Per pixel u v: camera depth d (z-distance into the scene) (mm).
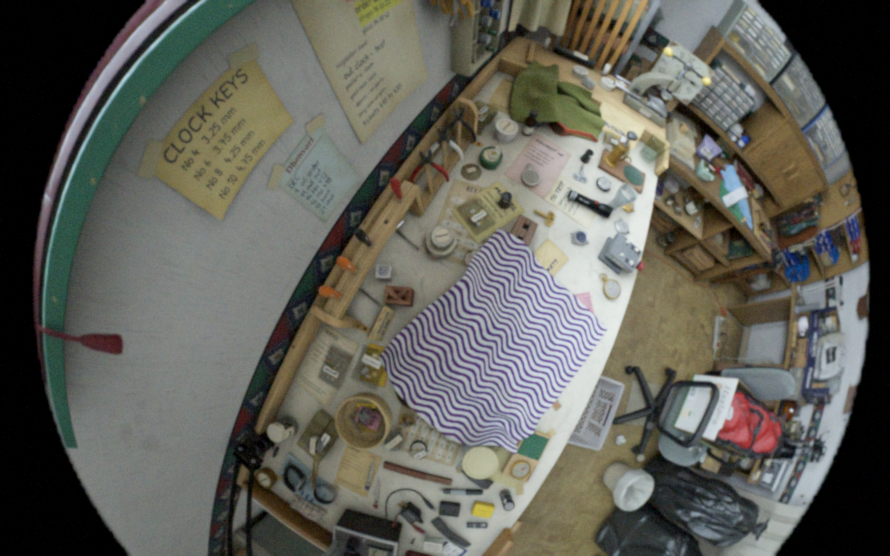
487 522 437
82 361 68
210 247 221
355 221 506
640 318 1425
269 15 123
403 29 286
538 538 1160
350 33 220
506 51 627
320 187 355
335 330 517
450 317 449
